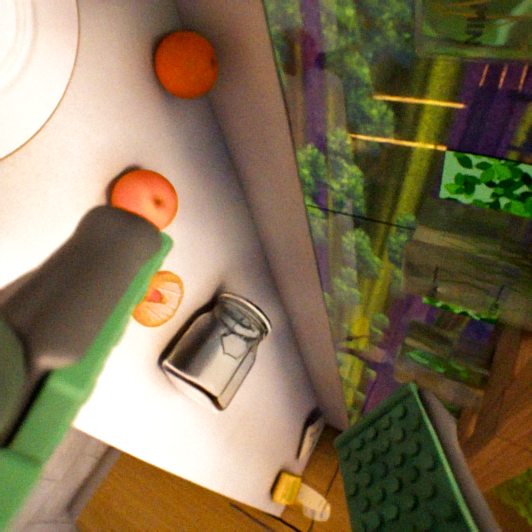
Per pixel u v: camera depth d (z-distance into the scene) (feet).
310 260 2.217
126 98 1.298
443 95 1.126
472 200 1.343
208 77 1.315
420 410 0.235
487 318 1.789
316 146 1.548
